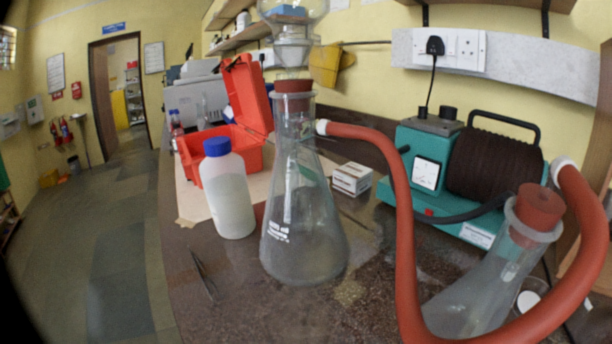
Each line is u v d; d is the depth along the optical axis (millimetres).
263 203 423
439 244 307
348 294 234
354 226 365
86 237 924
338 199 445
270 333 173
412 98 624
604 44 119
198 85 912
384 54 658
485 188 275
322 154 669
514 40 304
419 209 354
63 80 1415
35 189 942
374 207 417
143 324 569
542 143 353
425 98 591
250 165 527
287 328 183
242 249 299
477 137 301
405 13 557
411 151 372
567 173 54
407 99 638
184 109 894
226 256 279
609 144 121
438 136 329
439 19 486
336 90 868
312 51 823
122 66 4259
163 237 287
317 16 846
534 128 237
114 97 4060
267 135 531
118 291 675
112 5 1730
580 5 175
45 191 1112
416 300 78
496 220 273
